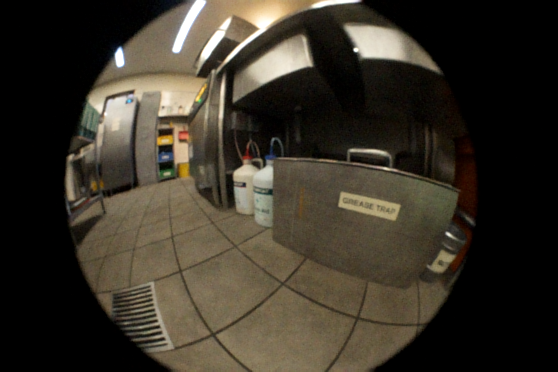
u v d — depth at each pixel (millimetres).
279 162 302
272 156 436
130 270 113
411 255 97
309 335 89
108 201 456
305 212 278
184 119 1815
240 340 80
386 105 255
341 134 692
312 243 279
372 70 123
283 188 310
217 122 528
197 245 327
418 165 332
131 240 223
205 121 482
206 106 458
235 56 312
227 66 382
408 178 109
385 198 148
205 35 503
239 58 333
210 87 425
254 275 245
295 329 107
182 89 1488
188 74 1395
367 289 150
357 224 194
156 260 207
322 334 84
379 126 483
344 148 704
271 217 448
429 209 74
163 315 68
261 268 269
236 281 222
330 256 246
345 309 124
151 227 354
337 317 112
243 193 535
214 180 595
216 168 591
